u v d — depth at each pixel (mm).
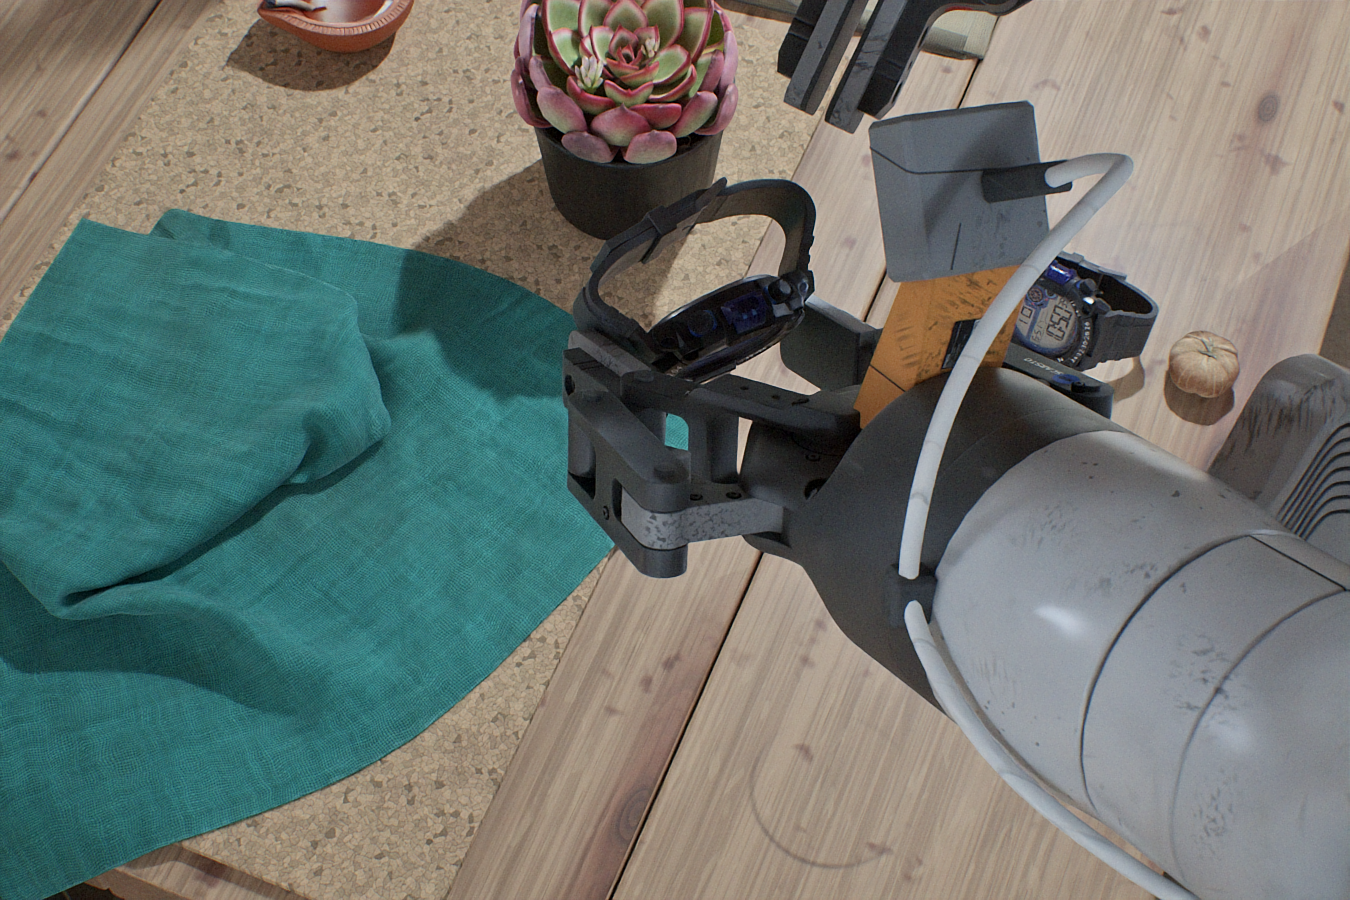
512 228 954
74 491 880
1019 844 808
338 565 864
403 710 830
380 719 828
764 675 845
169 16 1026
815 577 496
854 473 482
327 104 991
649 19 900
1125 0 1032
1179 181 974
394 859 800
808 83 574
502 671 840
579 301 585
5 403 904
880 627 475
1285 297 940
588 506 532
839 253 953
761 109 990
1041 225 485
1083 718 420
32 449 892
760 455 511
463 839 804
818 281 945
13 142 985
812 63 574
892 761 826
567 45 889
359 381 881
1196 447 900
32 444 893
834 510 485
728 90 876
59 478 884
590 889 799
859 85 572
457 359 911
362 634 847
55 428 897
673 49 892
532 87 891
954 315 484
